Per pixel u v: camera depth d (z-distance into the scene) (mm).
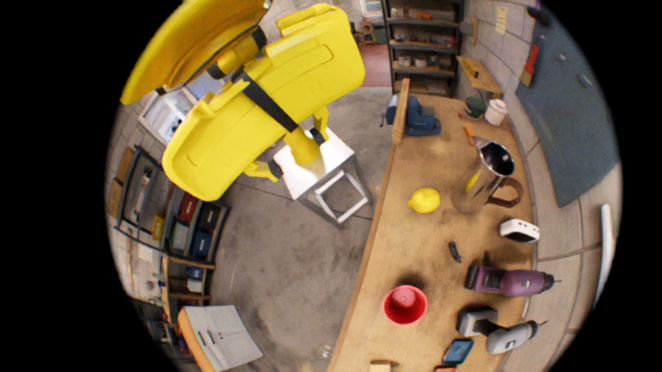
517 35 219
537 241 303
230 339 696
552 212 251
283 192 1722
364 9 2793
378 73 2584
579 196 128
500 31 334
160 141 716
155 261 573
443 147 564
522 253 325
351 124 1989
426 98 714
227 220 1745
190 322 414
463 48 1081
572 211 154
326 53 91
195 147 69
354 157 811
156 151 686
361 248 1300
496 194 440
